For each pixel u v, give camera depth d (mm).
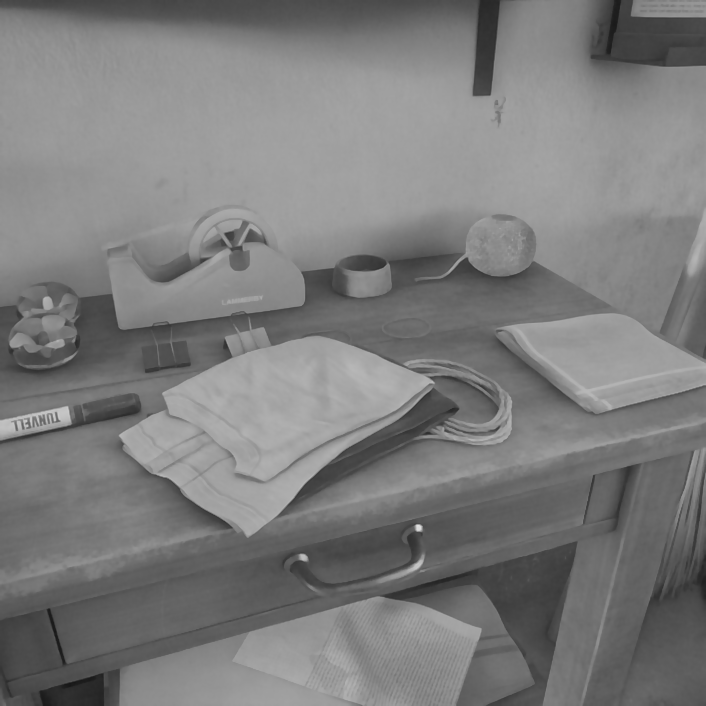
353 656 881
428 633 953
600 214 976
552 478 512
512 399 572
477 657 923
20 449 504
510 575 1287
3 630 462
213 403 535
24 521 434
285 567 520
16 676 484
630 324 683
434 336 680
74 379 598
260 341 646
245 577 514
